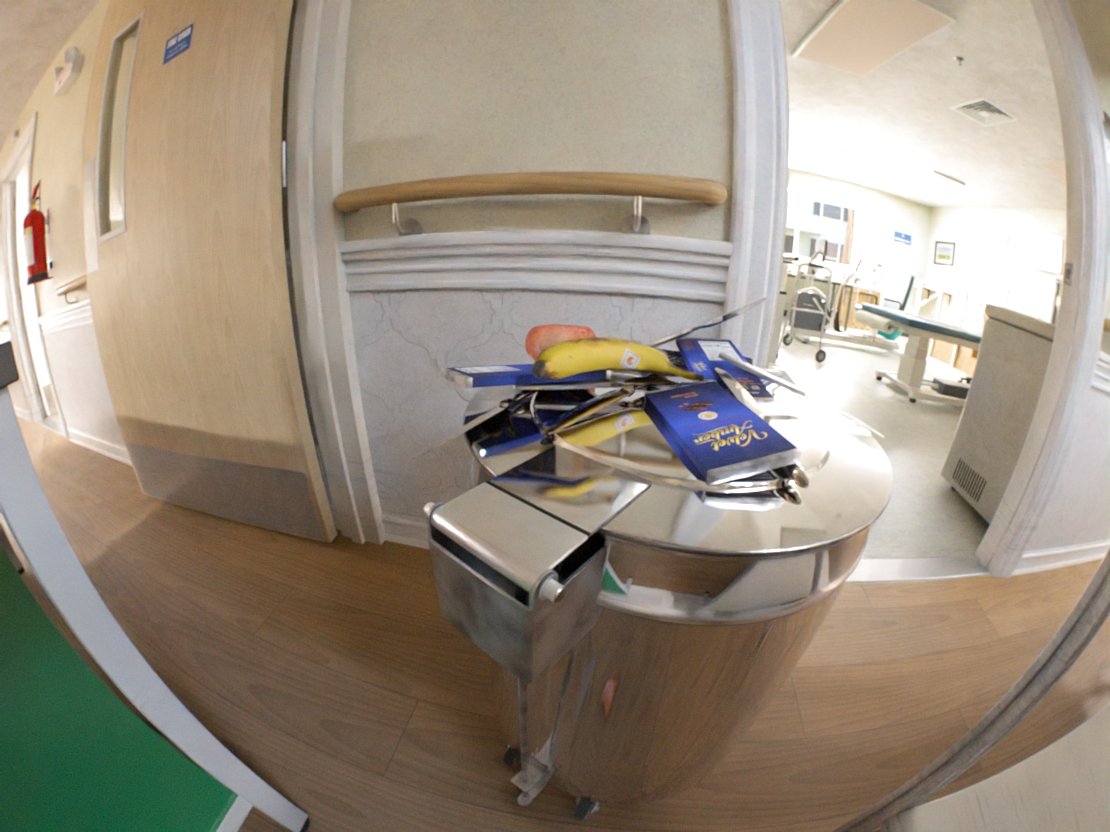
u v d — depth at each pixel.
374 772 0.541
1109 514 0.559
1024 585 0.712
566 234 0.726
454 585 0.262
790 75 2.203
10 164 0.928
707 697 0.301
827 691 0.647
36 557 0.152
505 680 0.444
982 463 1.069
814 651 0.751
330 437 0.993
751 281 0.698
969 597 0.762
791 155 4.404
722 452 0.303
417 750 0.595
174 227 0.773
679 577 0.249
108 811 0.183
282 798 0.382
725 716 0.325
